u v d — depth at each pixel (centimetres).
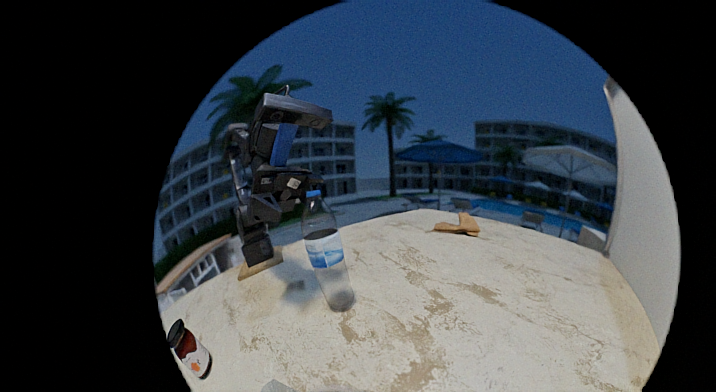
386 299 23.9
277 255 35.0
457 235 52.7
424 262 35.2
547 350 12.7
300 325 17.1
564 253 39.3
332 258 17.1
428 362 14.3
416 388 11.5
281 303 20.3
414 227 61.4
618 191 22.6
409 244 45.0
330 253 16.7
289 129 11.8
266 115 6.7
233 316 13.7
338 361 13.5
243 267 27.3
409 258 37.0
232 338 10.0
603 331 10.6
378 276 29.9
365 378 12.1
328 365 12.7
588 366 7.6
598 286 20.9
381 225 64.9
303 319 18.2
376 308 22.0
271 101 5.7
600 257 35.5
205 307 10.8
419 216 80.9
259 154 12.0
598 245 53.8
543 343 13.9
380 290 26.0
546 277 27.6
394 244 45.1
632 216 16.0
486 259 36.3
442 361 14.3
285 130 11.3
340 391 5.3
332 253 16.9
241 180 22.9
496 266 33.1
